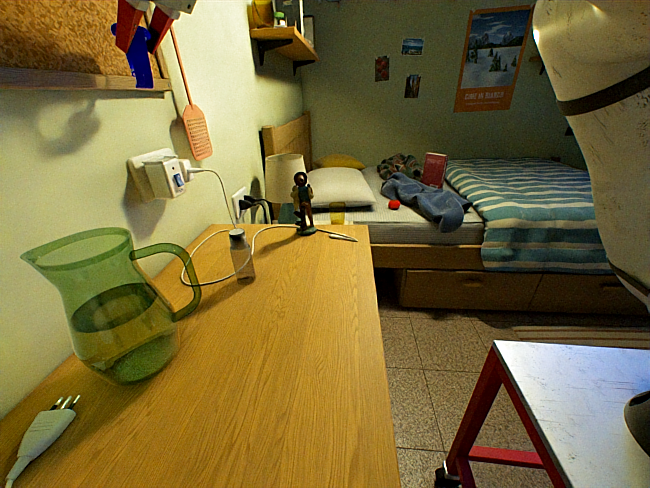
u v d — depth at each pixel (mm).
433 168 1546
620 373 470
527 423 434
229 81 836
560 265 1216
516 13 1747
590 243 1161
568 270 1216
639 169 343
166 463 249
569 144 2088
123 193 449
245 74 961
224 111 805
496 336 1307
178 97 589
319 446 257
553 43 314
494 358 537
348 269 514
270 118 1269
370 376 318
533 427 419
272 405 293
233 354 353
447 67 1921
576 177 1543
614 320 1366
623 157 345
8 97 297
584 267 1199
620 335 1278
